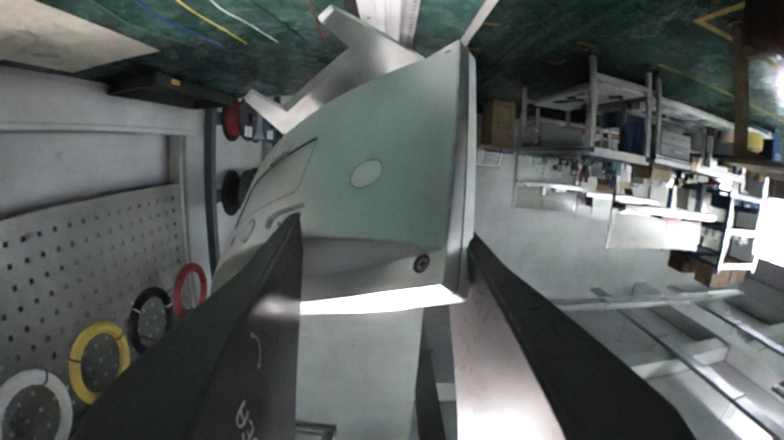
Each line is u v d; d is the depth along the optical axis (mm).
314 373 1955
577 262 5541
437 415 2478
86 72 385
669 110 2215
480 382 67
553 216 5353
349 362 1931
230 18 305
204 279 874
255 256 71
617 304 3915
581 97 2498
